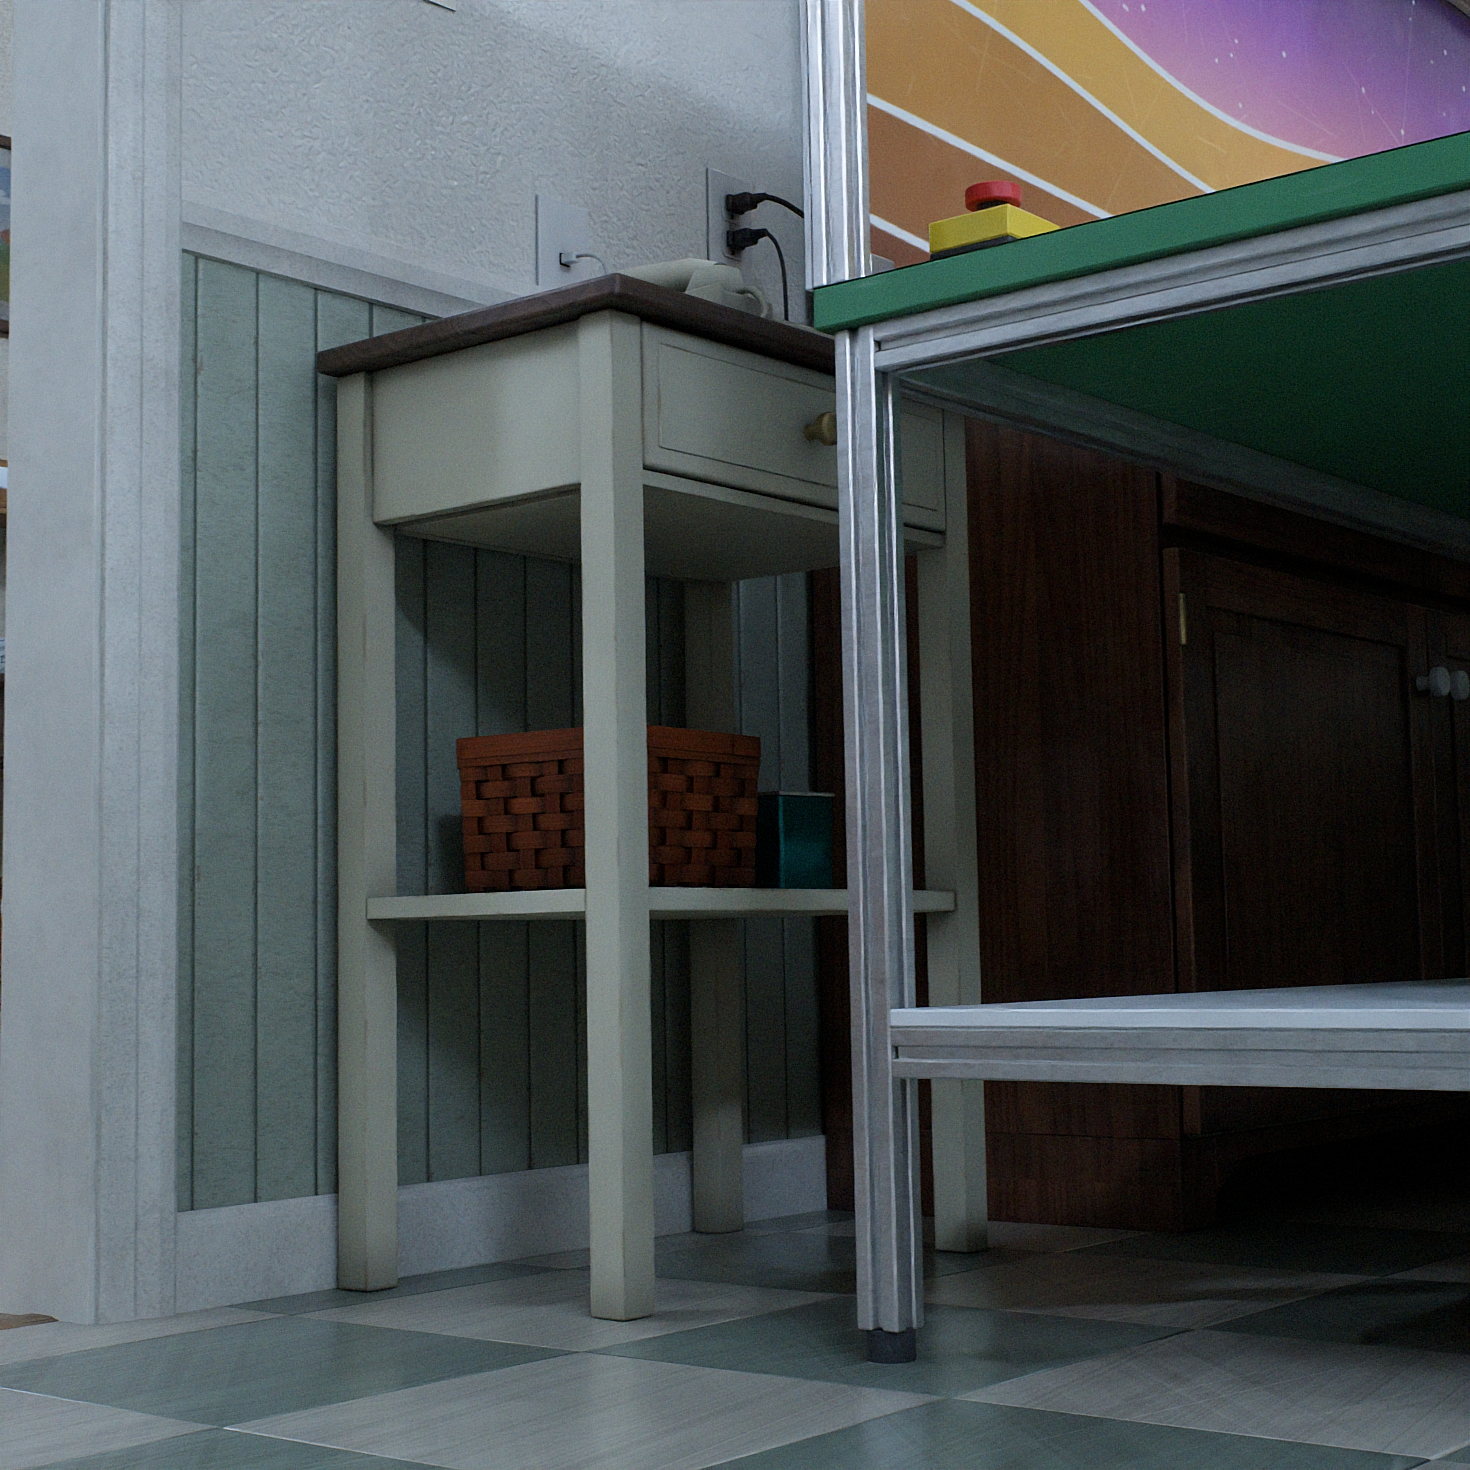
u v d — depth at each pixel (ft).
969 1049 5.000
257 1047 6.305
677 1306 5.936
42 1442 4.404
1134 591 7.462
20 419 6.268
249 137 6.522
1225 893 7.476
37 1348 5.486
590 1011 5.833
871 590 5.213
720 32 8.202
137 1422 4.576
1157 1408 4.513
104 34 6.168
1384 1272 6.307
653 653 7.675
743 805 6.515
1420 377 5.885
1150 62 6.683
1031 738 7.670
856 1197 5.131
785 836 6.832
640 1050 5.816
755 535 6.783
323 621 6.595
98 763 5.978
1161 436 6.318
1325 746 8.113
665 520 6.519
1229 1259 6.625
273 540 6.476
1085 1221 7.426
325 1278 6.366
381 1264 6.331
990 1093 7.682
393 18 6.985
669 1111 7.560
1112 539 7.525
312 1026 6.450
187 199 6.290
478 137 7.225
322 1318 5.860
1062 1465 4.037
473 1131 6.886
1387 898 8.407
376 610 6.500
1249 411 6.225
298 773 6.480
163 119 6.231
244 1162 6.235
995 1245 7.026
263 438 6.477
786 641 8.223
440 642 6.939
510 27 7.375
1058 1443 4.215
